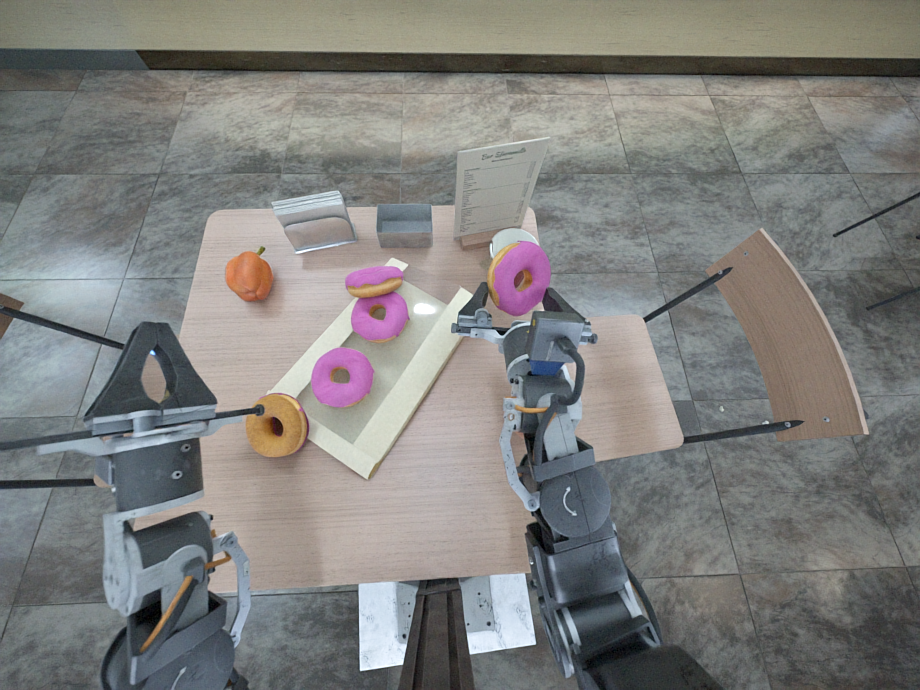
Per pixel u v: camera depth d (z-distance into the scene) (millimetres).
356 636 1094
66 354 1384
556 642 309
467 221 667
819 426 613
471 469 568
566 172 1789
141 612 285
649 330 1491
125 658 261
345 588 1137
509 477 311
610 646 286
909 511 1267
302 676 1056
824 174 1833
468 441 584
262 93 1929
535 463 291
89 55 1890
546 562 305
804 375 648
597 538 301
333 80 1982
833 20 1910
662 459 1307
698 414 1370
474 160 537
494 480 564
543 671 1077
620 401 920
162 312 1458
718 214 1721
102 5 1759
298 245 686
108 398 265
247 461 563
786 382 682
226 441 573
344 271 691
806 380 645
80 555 1149
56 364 1369
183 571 259
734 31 1928
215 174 1721
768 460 1316
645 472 1289
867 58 2025
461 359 634
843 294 1580
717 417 1368
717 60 2009
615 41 1937
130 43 1862
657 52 1974
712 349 1468
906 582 1188
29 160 1720
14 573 1127
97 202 1643
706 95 2026
